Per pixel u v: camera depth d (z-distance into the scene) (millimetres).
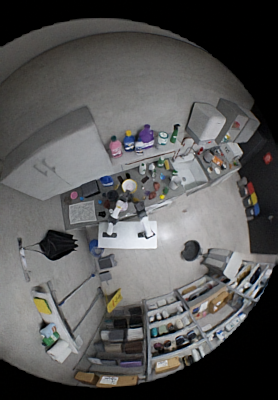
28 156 641
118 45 175
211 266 1192
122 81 464
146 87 505
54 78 358
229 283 669
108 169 1036
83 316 1088
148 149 1048
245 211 1310
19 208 950
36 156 642
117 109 710
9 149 742
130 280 1989
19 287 594
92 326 1094
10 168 695
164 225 2097
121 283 2018
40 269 923
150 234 914
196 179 1573
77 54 227
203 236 1748
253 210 968
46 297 629
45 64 237
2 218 718
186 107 637
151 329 844
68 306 979
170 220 2083
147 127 795
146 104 668
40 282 835
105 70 372
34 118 594
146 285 1861
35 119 606
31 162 674
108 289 2046
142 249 2106
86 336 835
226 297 517
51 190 1123
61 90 462
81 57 254
